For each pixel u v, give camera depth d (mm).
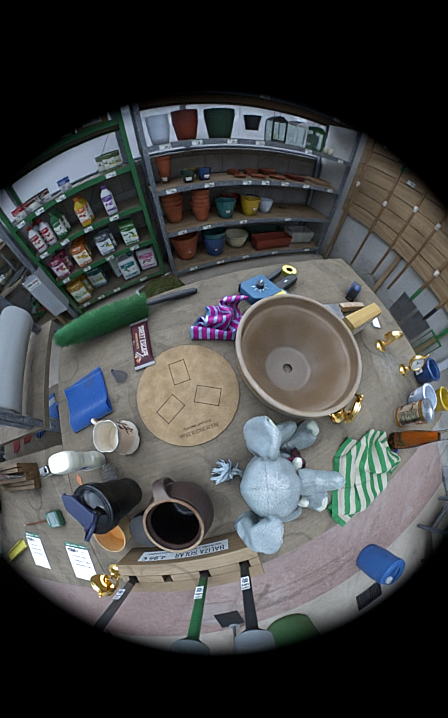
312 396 376
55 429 444
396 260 1003
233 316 494
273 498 184
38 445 765
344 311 508
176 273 1660
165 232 1209
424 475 898
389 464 296
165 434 396
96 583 181
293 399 382
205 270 1793
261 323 409
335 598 586
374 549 673
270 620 570
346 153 711
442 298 707
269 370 438
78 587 633
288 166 1094
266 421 240
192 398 425
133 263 1476
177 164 935
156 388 436
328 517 306
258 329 411
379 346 464
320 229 1705
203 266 1696
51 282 1107
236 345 332
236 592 727
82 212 806
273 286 510
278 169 1129
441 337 831
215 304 531
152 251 1484
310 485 207
